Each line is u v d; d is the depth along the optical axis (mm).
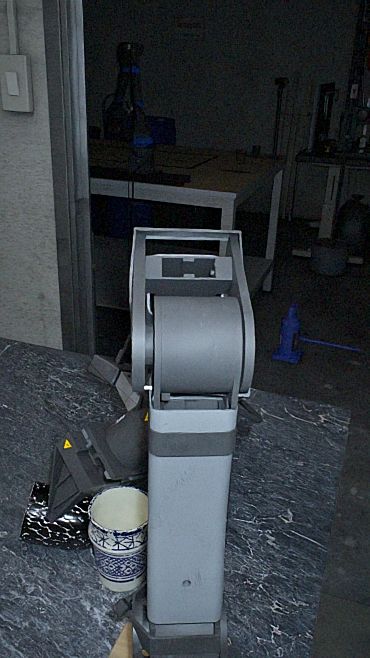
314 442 965
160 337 363
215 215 4418
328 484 869
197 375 370
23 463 887
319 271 4196
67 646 615
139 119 2537
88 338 1633
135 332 363
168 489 422
